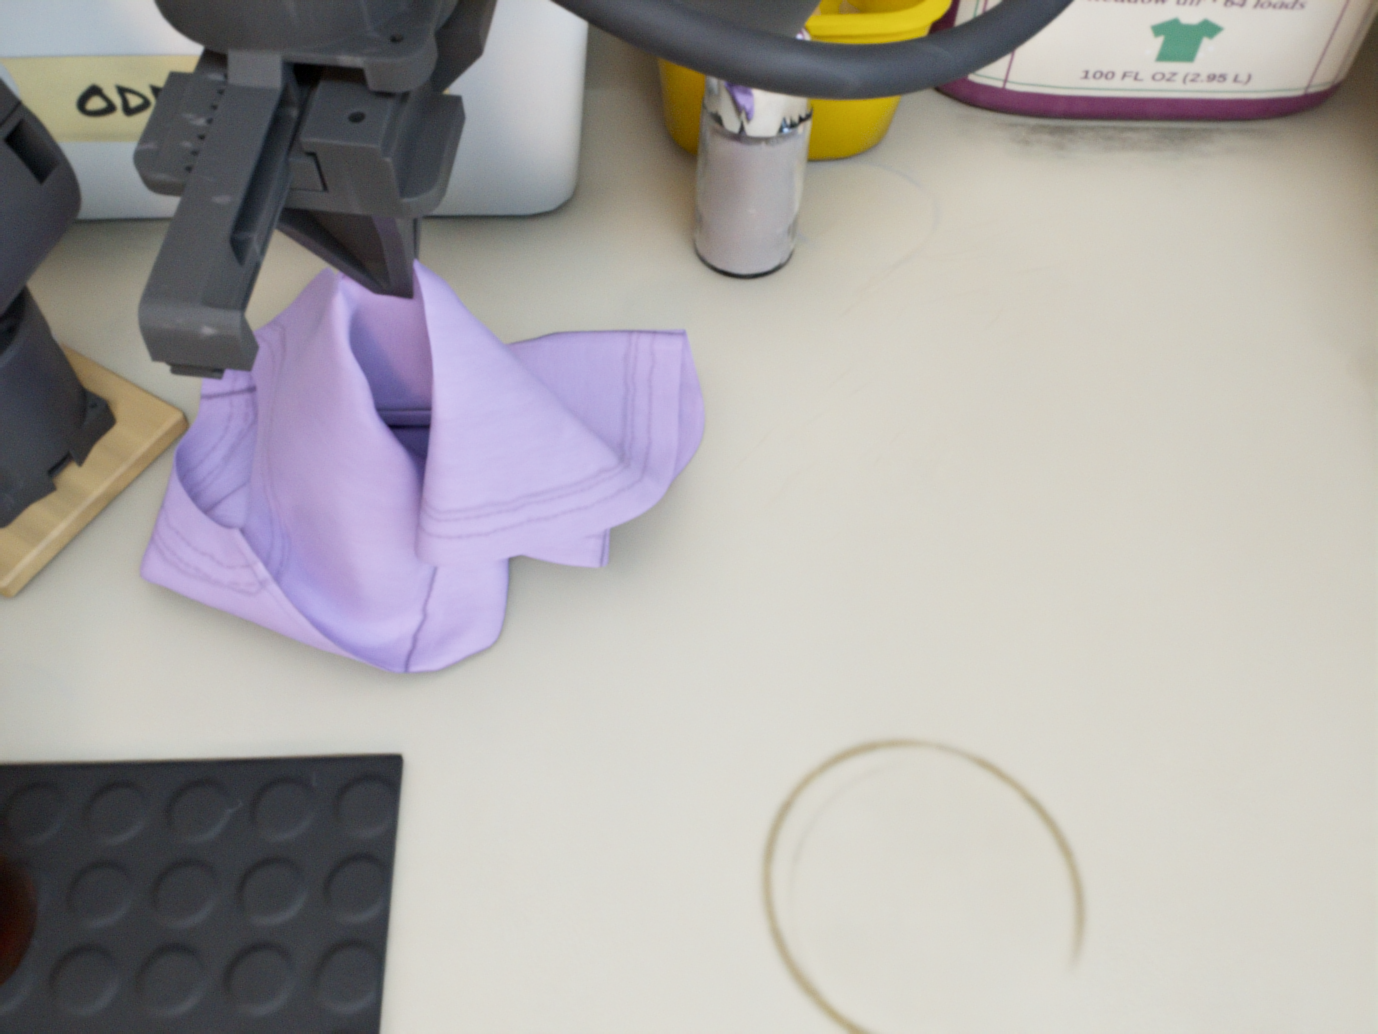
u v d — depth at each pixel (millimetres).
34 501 417
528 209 500
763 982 346
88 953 343
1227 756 384
